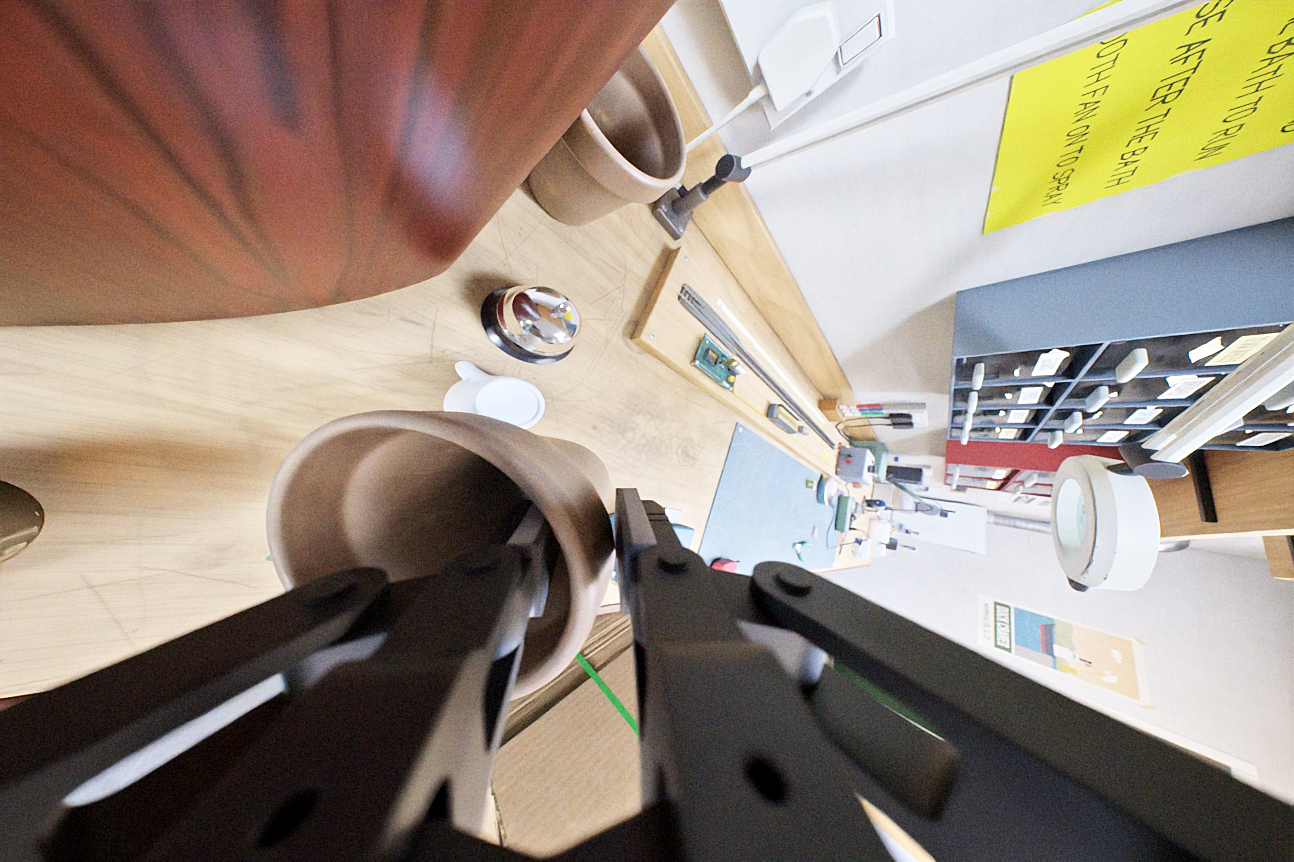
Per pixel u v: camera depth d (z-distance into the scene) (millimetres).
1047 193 278
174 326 131
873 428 990
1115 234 298
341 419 77
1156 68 200
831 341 581
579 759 470
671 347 336
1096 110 223
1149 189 260
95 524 121
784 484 636
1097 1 183
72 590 118
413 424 70
